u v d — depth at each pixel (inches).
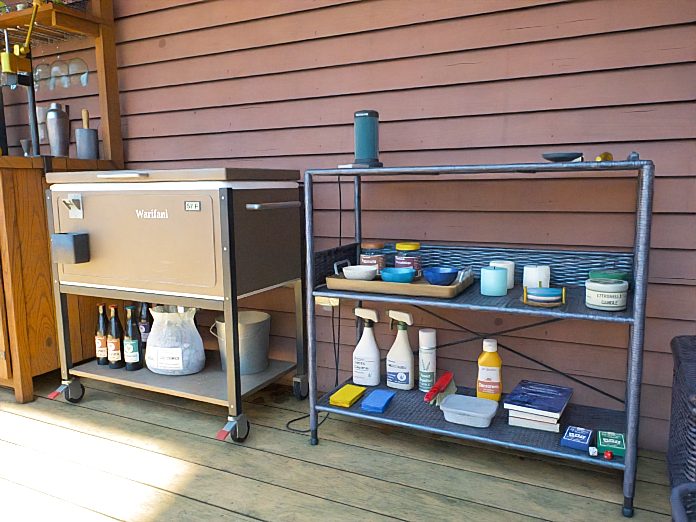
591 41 62.80
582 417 68.44
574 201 65.47
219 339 76.87
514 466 61.69
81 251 72.93
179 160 92.09
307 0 77.52
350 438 68.98
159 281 69.27
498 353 71.93
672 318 62.36
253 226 67.63
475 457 63.82
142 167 95.80
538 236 67.76
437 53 70.56
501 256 67.63
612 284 52.49
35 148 82.61
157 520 52.60
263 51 82.10
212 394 69.45
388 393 68.01
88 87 98.77
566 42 63.98
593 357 66.94
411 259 67.34
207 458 64.43
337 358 74.61
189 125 89.74
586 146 64.45
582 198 65.09
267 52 81.78
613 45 61.80
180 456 64.99
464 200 71.30
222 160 88.10
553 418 58.21
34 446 68.05
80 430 72.34
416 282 67.56
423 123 72.71
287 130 82.07
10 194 78.10
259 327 75.99
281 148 82.49
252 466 62.45
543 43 65.10
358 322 77.25
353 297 62.20
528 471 60.59
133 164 96.77
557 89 64.87
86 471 61.87
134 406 79.96
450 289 58.84
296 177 76.17
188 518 52.85
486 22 67.53
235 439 67.08
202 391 70.51
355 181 74.67
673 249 61.92
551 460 62.90
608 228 64.34
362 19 74.32
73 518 53.14
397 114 73.74
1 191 77.08
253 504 55.01
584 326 66.90
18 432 72.02
